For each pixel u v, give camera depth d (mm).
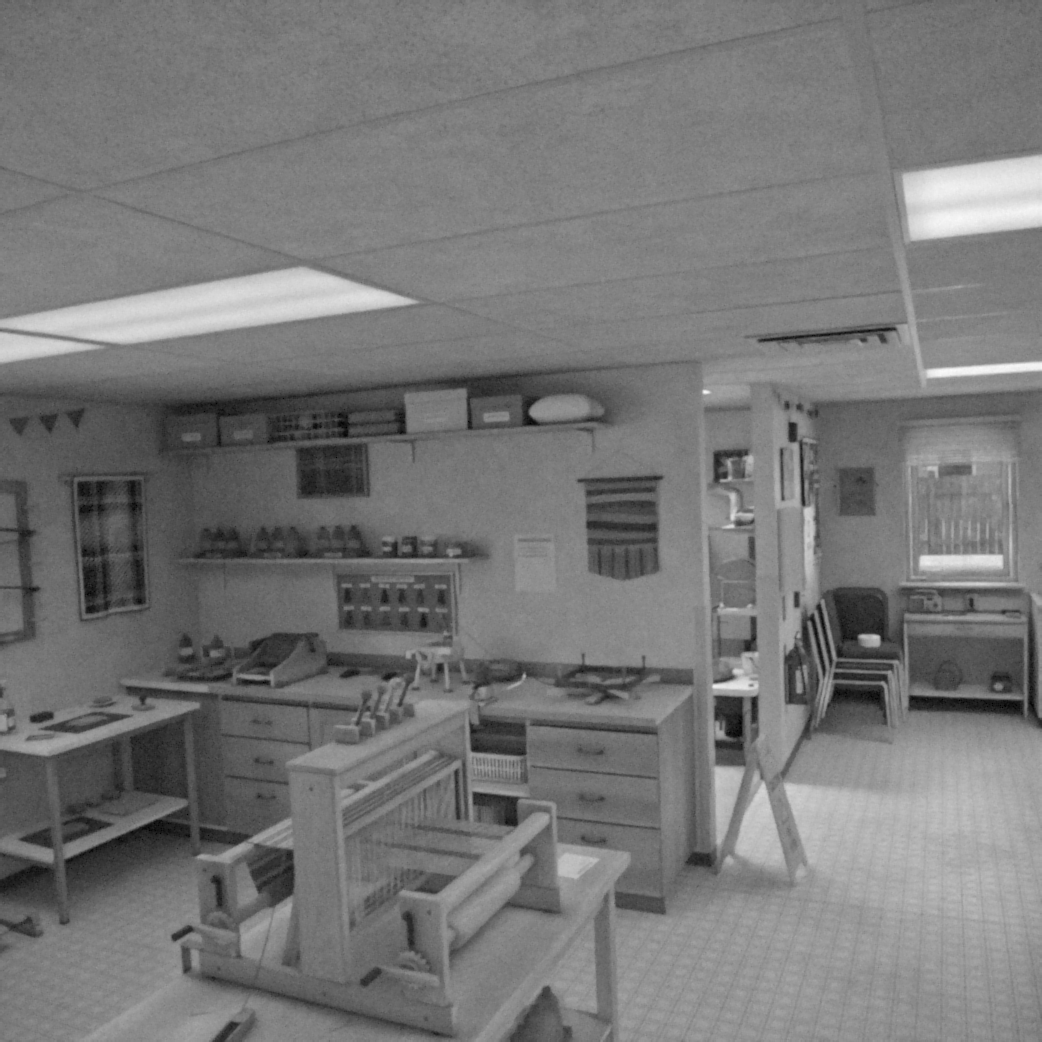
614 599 4443
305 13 981
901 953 3433
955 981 3215
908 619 6760
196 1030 1881
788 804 4290
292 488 5179
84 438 4773
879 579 7251
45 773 4510
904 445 7091
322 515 5106
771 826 4778
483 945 2213
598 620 4482
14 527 4390
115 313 2579
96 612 4789
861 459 7258
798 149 1468
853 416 7265
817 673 6759
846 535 7336
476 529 4724
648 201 1730
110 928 3883
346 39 1045
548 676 4585
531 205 1729
